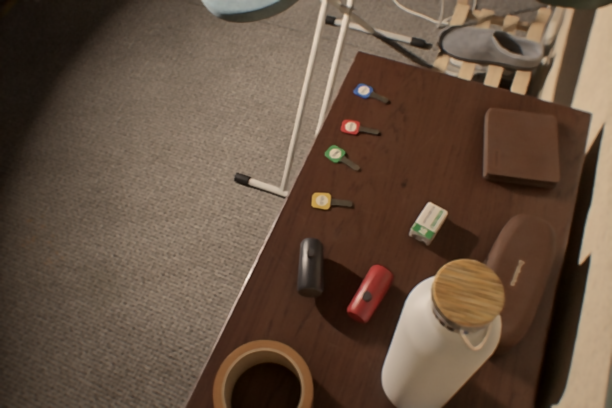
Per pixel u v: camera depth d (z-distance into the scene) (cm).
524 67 157.3
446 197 70.9
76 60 206.1
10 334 154.7
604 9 105.8
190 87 196.6
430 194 71.3
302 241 66.1
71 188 177.9
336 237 68.9
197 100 193.5
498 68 159.7
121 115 191.9
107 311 156.6
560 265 65.7
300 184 73.0
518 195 70.6
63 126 190.8
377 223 69.6
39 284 161.8
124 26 213.8
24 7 222.2
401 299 64.5
